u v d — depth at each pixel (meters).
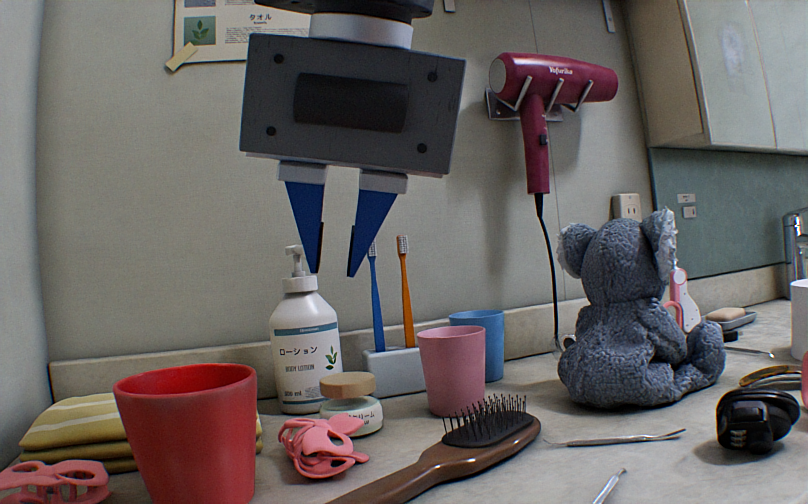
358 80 0.307
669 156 0.869
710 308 0.886
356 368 0.683
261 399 0.647
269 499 0.353
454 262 0.748
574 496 0.315
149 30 0.624
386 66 0.310
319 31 0.297
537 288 0.788
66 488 0.360
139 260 0.619
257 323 0.663
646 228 0.490
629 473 0.334
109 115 0.609
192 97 0.643
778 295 0.961
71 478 0.315
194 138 0.643
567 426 0.451
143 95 0.622
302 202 0.341
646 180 0.864
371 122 0.310
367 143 0.324
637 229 0.501
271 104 0.312
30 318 0.532
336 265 0.697
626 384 0.454
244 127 0.315
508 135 0.780
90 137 0.601
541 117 0.712
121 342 0.609
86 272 0.597
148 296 0.622
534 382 0.618
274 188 0.674
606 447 0.388
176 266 0.634
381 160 0.328
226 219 0.654
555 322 0.705
